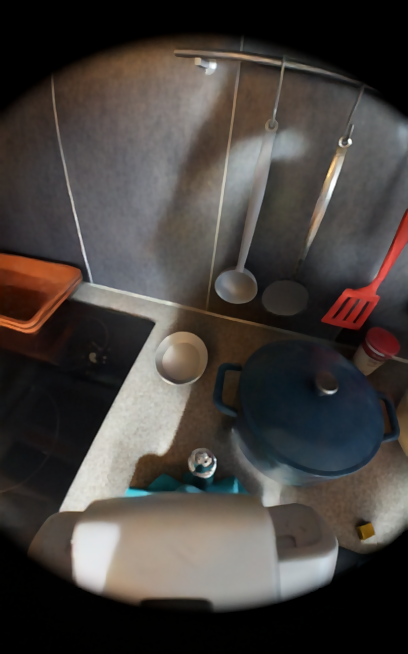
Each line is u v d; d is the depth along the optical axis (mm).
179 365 495
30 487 324
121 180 435
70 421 399
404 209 348
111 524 70
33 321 467
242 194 404
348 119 270
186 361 503
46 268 606
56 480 336
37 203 510
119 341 522
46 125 388
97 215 498
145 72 309
